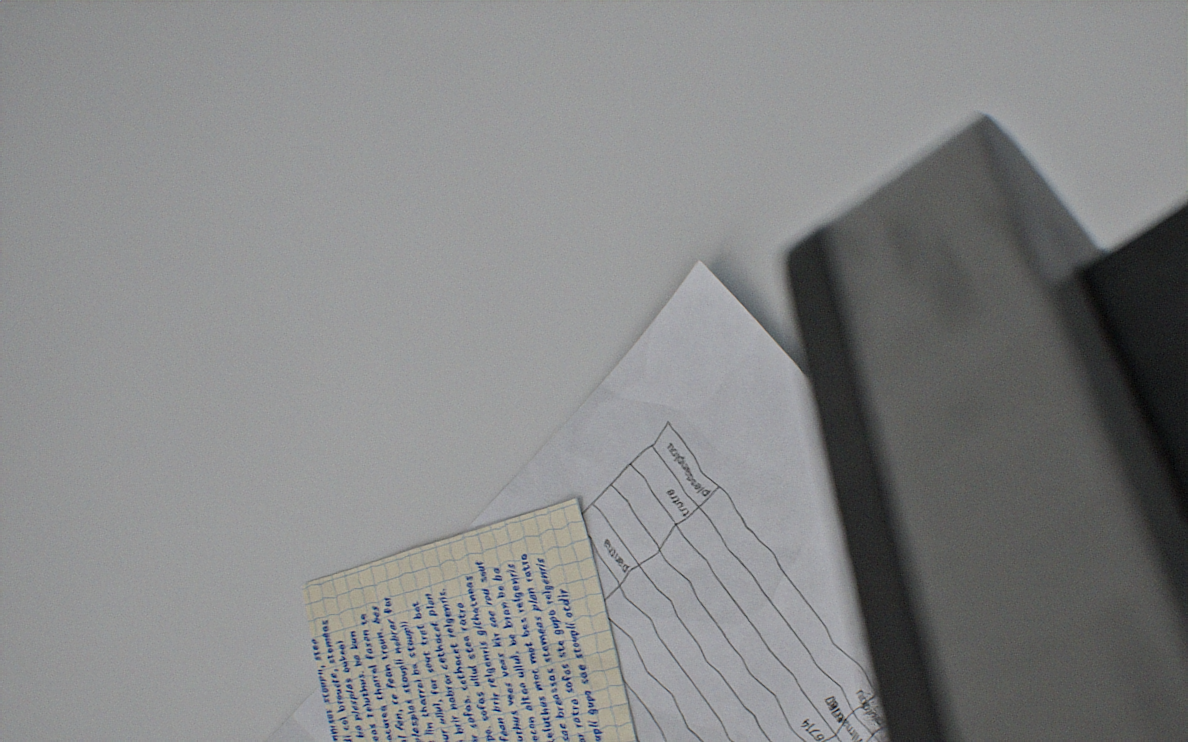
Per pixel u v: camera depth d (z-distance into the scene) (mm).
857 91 457
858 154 457
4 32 609
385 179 531
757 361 467
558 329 503
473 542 517
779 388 465
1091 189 428
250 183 557
